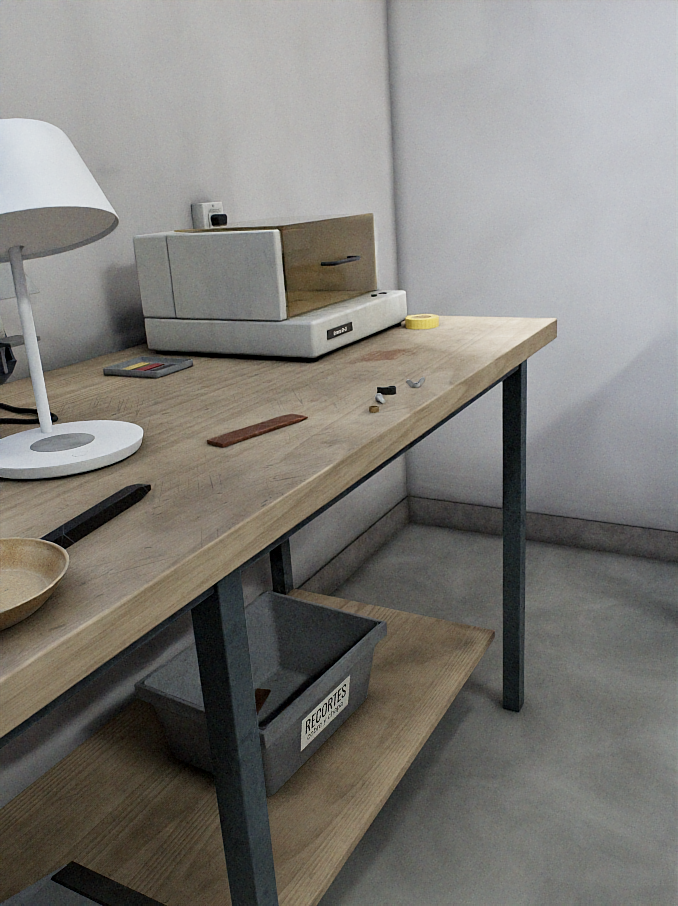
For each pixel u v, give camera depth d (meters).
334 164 2.284
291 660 1.777
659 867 1.443
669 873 1.429
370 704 1.658
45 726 1.551
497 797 1.635
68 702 1.598
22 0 1.349
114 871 1.286
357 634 1.668
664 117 2.192
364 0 2.340
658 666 2.023
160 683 1.520
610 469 2.561
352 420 1.038
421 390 1.161
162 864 1.294
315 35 2.134
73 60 1.454
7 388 1.352
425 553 2.719
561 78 2.286
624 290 2.378
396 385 1.198
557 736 1.799
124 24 1.551
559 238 2.422
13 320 1.399
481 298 2.595
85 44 1.474
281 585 2.123
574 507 2.657
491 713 1.891
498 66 2.357
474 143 2.457
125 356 1.554
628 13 2.158
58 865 1.304
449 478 2.848
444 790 1.663
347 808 1.386
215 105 1.810
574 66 2.261
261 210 2.001
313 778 1.461
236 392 1.221
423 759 1.757
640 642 2.130
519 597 1.794
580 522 2.654
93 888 1.250
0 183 0.802
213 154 1.821
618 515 2.594
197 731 1.447
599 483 2.592
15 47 1.347
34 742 1.531
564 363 2.529
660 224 2.278
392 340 1.532
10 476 0.893
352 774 1.465
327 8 2.172
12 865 1.310
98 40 1.500
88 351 1.555
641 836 1.513
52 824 1.392
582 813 1.578
